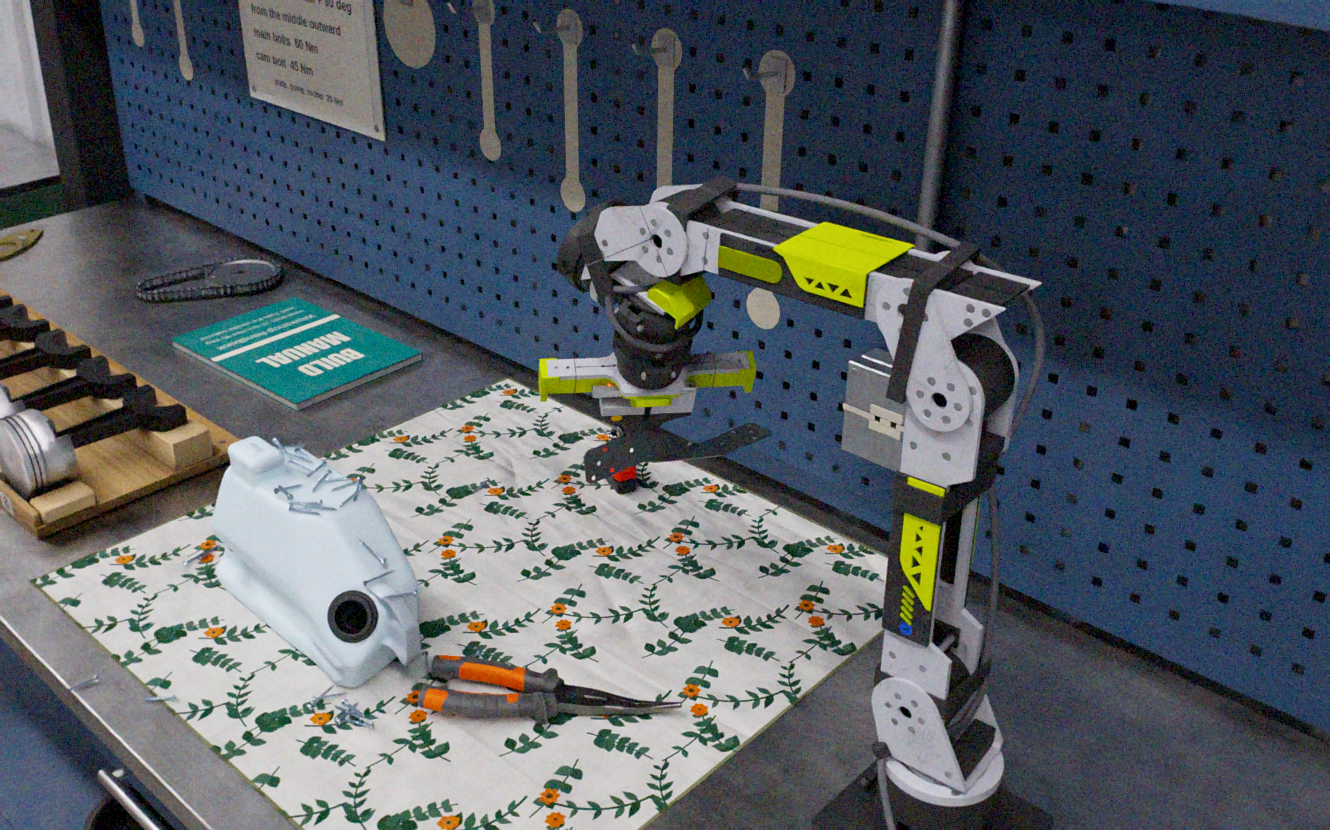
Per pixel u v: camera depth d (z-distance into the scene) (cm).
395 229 186.7
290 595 119.4
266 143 203.2
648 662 123.3
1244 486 111.4
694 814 106.4
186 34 209.2
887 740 99.7
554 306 167.6
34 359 164.4
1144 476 117.6
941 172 119.8
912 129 122.3
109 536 141.5
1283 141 100.1
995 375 86.2
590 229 100.5
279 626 124.9
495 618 129.1
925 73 119.5
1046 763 112.4
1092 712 118.4
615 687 120.0
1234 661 117.3
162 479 149.8
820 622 129.3
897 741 99.1
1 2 267.5
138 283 201.0
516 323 174.4
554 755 112.1
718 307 147.2
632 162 149.2
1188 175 106.0
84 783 204.7
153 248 218.9
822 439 142.8
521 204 165.5
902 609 94.3
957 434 86.6
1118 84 107.6
